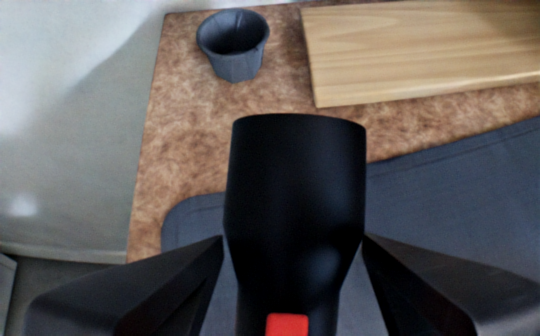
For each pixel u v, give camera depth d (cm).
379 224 23.3
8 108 51.5
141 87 49.2
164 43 37.4
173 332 9.0
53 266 101.2
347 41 33.9
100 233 87.6
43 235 91.0
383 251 10.3
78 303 6.2
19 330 85.5
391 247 10.4
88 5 39.7
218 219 24.4
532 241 20.7
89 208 76.4
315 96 30.2
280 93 32.1
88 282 7.4
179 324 9.3
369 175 25.9
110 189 69.7
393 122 29.2
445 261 8.4
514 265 19.9
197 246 11.2
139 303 6.7
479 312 5.5
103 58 45.3
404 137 28.2
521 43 32.2
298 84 32.7
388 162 26.4
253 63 31.6
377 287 10.7
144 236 24.0
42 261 102.1
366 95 29.9
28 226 86.6
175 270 8.9
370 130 28.9
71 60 45.2
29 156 61.1
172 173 27.4
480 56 31.5
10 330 85.1
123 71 47.0
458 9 36.0
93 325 5.7
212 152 28.5
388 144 27.9
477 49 32.1
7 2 38.5
